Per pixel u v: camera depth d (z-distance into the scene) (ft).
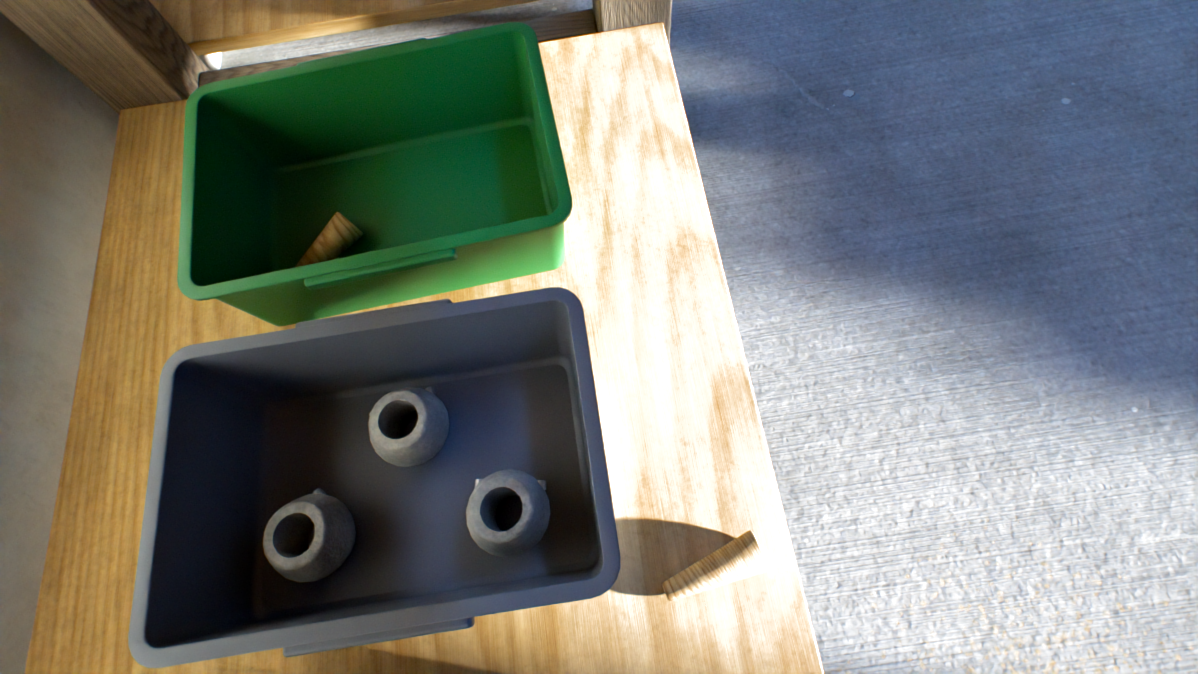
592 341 1.893
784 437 2.461
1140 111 2.873
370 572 1.691
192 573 1.500
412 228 2.070
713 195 2.876
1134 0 3.096
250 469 1.769
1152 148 2.801
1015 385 2.472
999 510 2.314
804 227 2.784
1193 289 2.561
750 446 1.748
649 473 1.741
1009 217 2.731
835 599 2.246
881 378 2.518
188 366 1.590
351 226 1.986
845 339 2.587
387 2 2.458
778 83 3.075
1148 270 2.602
